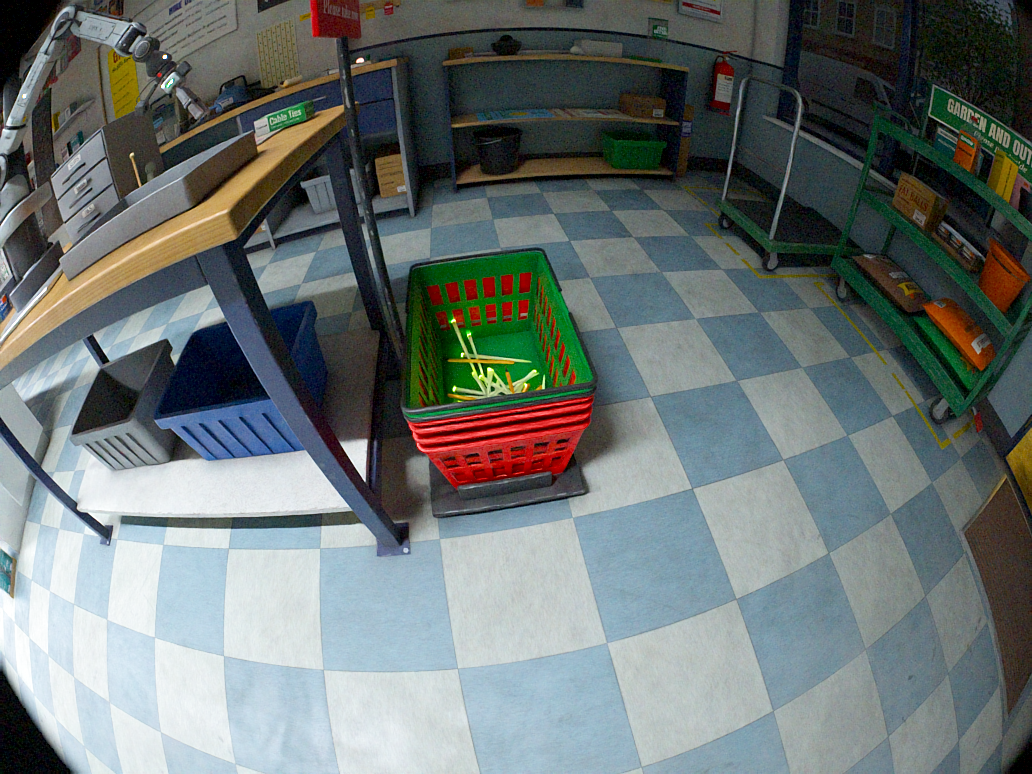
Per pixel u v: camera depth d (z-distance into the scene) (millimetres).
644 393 1146
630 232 1812
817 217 1788
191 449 768
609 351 1261
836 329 1372
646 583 782
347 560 801
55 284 261
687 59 1961
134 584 614
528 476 858
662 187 2272
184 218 264
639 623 721
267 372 422
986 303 694
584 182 2269
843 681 538
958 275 802
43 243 251
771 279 1592
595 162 2363
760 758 459
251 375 905
